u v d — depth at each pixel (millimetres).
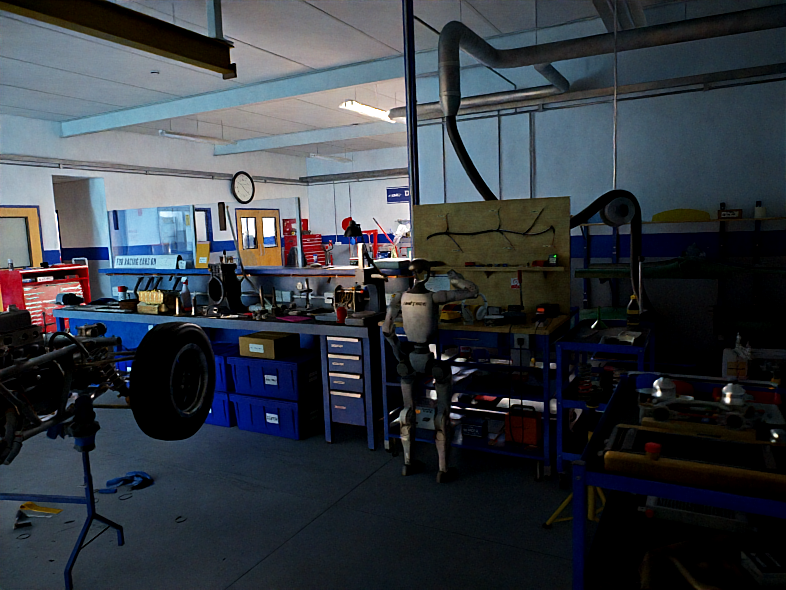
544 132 6405
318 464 3730
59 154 9841
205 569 2613
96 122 9428
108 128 9221
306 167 15925
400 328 3672
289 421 4176
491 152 6714
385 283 4392
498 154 6635
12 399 2320
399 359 3686
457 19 5644
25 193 9363
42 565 2695
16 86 7476
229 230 13402
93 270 11038
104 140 10571
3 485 3594
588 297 6398
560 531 2817
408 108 4139
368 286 4090
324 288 4664
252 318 4363
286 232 15203
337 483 3442
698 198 5780
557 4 5351
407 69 4107
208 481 3538
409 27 4081
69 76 7109
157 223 11634
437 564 2583
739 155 5573
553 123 6348
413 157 4189
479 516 2991
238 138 12306
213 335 5333
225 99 8096
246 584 2490
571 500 3123
